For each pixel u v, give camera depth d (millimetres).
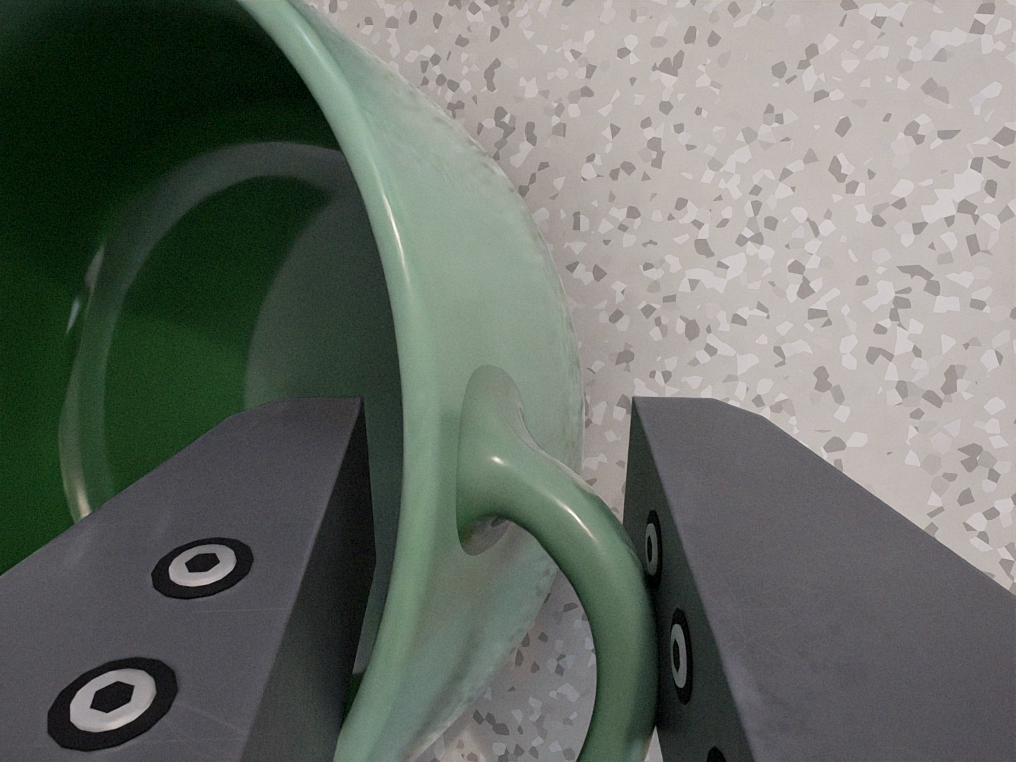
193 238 175
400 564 82
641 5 144
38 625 64
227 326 171
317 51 86
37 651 62
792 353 134
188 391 175
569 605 149
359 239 158
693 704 70
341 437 92
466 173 107
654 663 84
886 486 128
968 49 124
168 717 56
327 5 170
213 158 168
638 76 144
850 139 130
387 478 156
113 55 137
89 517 78
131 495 81
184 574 69
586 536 84
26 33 128
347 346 159
